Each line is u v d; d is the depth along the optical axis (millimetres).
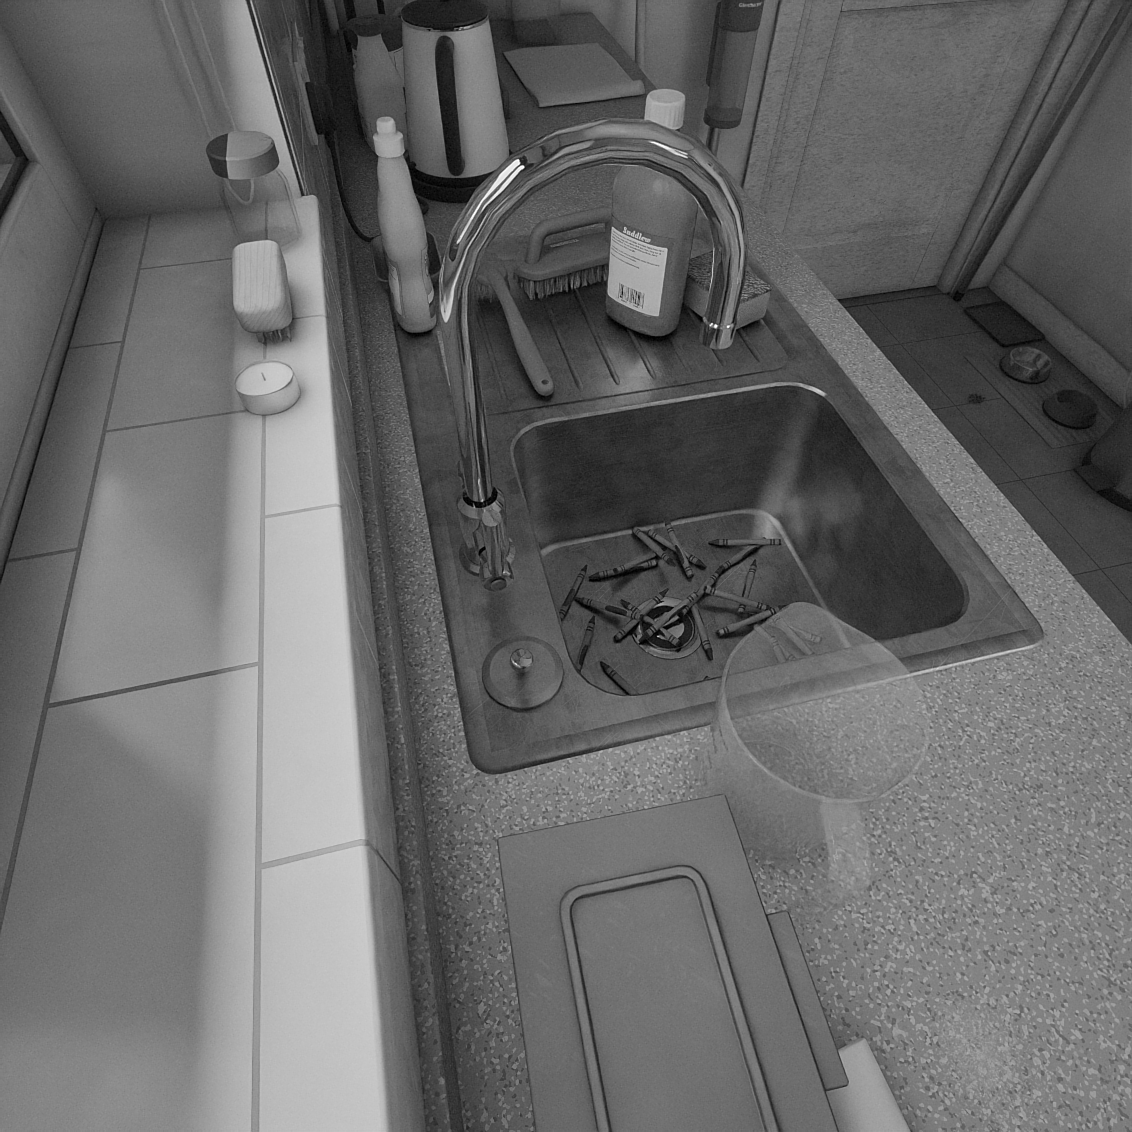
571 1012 353
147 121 571
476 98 992
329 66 1420
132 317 529
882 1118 371
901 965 459
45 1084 248
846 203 2240
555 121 1262
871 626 790
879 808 521
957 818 516
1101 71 2050
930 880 490
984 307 2509
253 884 288
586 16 1616
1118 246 2111
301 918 281
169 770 317
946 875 493
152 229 607
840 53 1890
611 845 402
